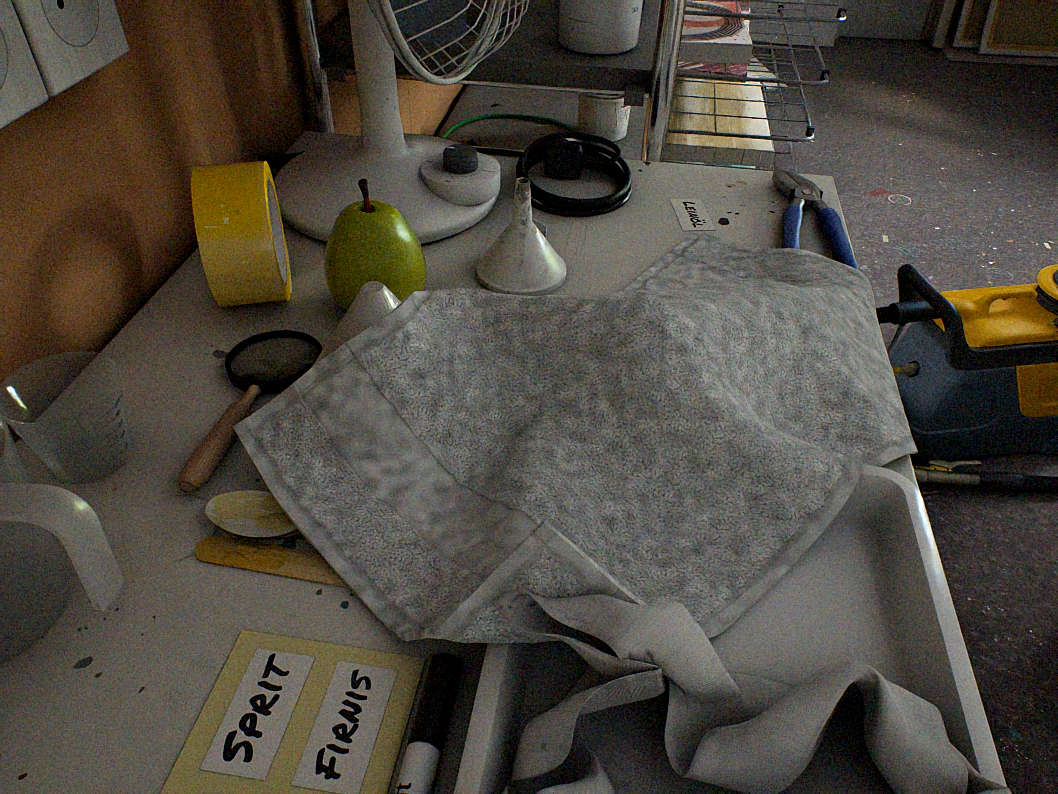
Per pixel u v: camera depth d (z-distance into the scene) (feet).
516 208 2.046
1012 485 5.442
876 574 1.443
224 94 2.381
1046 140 10.001
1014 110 10.719
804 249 2.313
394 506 1.515
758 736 1.067
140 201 2.043
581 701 1.061
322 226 2.253
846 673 1.081
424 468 1.555
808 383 1.687
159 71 2.061
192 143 2.244
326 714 1.231
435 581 1.381
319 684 1.269
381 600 1.372
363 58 2.203
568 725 1.066
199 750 1.189
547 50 2.834
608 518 1.482
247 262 1.848
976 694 1.176
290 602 1.387
